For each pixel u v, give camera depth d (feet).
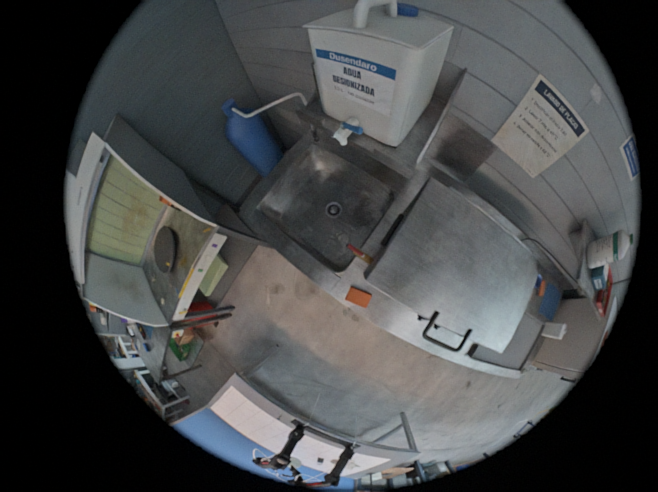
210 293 3.897
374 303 2.176
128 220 1.723
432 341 1.107
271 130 5.292
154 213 2.440
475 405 2.666
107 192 1.048
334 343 4.343
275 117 4.647
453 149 2.010
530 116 0.964
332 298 4.833
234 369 3.757
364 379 3.841
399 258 1.404
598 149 0.432
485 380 3.181
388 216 2.561
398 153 1.376
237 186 5.271
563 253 1.484
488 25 0.638
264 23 1.686
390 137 1.293
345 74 0.993
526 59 0.628
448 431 2.177
